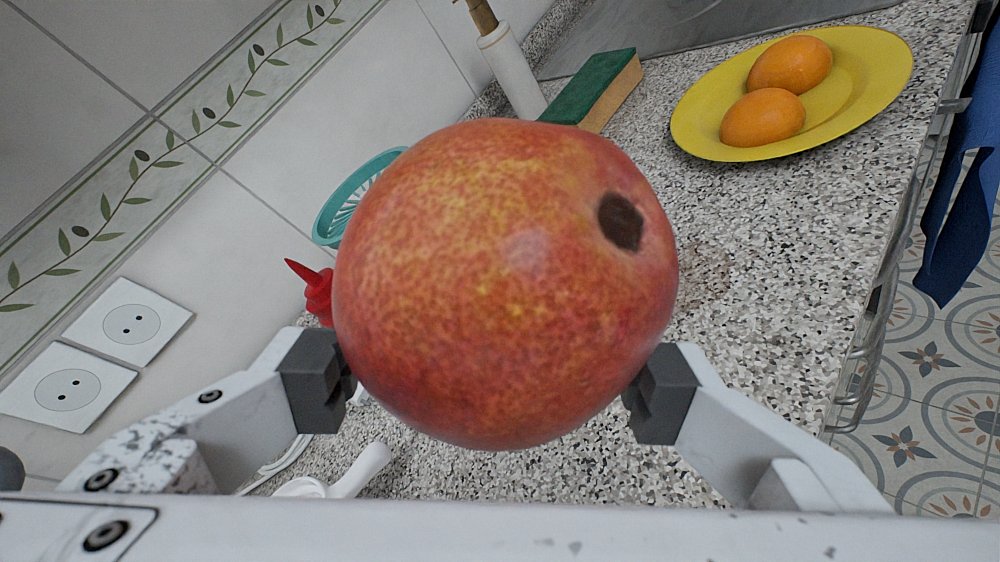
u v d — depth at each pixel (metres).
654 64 0.597
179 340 0.528
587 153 0.063
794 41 0.407
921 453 0.870
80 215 0.445
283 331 0.089
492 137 0.066
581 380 0.061
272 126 0.548
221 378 0.570
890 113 0.356
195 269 0.523
